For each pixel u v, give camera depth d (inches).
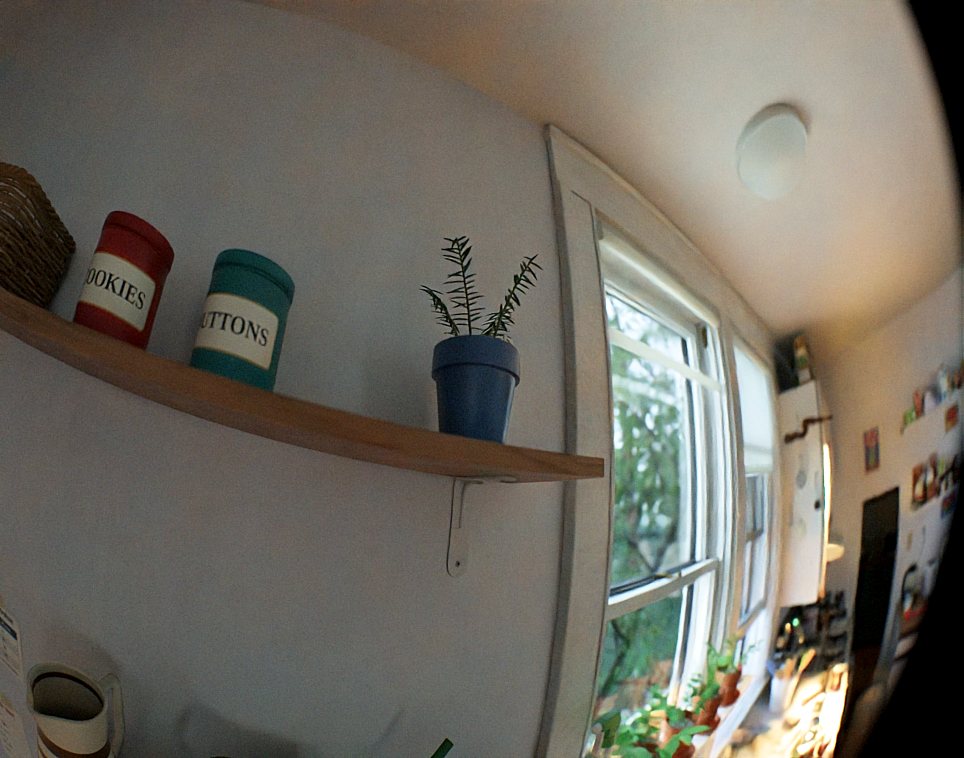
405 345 20.96
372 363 19.94
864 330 37.70
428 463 13.81
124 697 9.61
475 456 12.08
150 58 19.38
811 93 15.05
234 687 12.48
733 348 40.35
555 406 23.90
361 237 21.80
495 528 19.89
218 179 19.29
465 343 14.77
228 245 18.57
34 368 12.11
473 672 16.86
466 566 18.50
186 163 18.72
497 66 28.24
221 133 20.12
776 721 17.64
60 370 12.94
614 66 24.94
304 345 18.80
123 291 10.98
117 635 10.73
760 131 21.48
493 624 18.13
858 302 32.29
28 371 11.87
